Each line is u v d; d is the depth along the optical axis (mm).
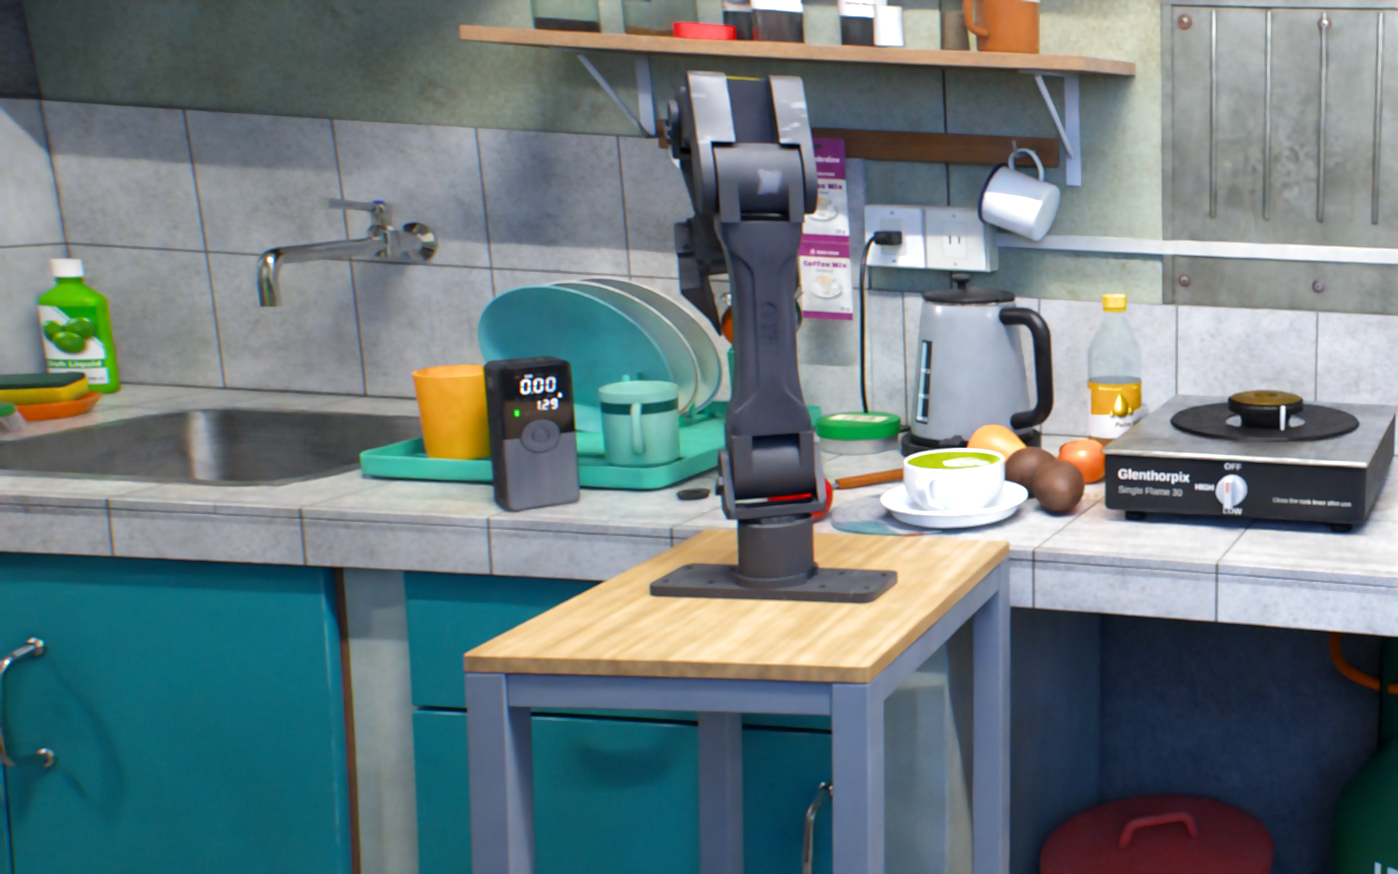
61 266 2278
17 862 1888
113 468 2116
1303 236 2057
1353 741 2173
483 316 1996
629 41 1953
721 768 1628
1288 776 2201
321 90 2270
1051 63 1865
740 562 1396
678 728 1730
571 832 1775
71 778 1859
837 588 1391
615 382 2057
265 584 1778
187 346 2367
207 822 1844
